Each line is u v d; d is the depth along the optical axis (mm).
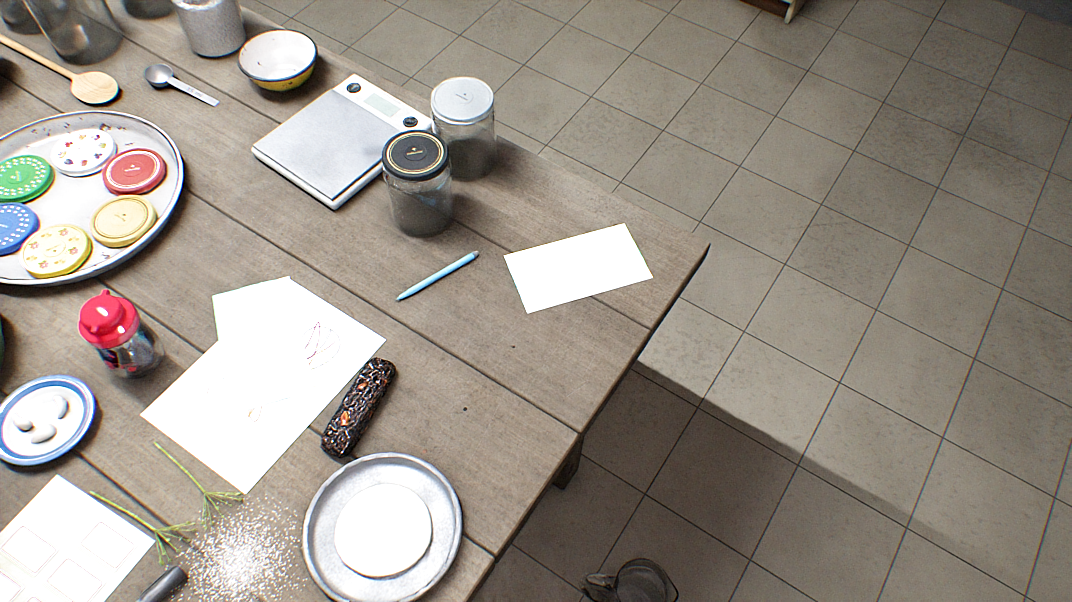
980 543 1651
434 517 844
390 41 2503
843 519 1672
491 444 894
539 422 911
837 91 2426
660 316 999
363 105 1168
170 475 864
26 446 870
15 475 859
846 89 2432
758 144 2289
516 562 1605
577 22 2581
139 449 880
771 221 2128
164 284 1004
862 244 2091
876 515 1679
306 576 808
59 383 907
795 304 1978
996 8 2681
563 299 1006
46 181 1080
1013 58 2536
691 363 1875
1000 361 1900
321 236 1054
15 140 1115
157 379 929
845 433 1784
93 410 887
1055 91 2452
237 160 1127
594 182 2190
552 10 2613
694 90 2412
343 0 2614
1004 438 1787
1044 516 1687
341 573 809
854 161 2261
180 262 1024
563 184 1117
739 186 2196
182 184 1099
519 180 1119
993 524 1675
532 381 940
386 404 918
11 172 1085
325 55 1258
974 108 2399
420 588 802
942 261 2066
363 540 820
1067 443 1784
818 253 2071
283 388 923
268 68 1229
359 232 1059
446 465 879
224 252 1035
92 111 1135
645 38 2544
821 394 1838
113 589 795
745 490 1703
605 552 1621
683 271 1037
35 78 1211
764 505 1685
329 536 830
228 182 1103
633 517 1663
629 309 1001
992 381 1869
